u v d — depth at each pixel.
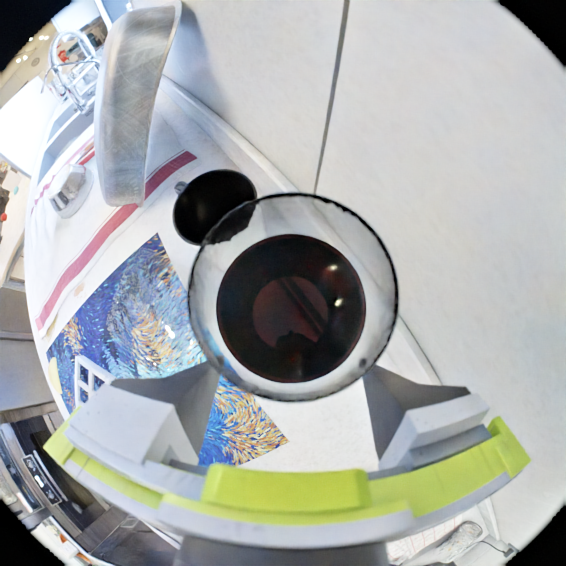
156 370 0.280
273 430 0.265
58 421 0.836
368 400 0.102
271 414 0.271
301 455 0.258
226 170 0.200
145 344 0.287
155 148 0.352
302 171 0.202
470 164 0.060
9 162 0.257
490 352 0.104
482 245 0.079
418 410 0.060
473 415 0.050
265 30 0.075
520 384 0.078
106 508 0.596
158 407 0.062
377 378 0.094
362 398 0.272
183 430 0.068
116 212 0.327
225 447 0.260
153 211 0.325
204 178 0.205
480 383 0.127
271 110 0.160
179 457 0.060
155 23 0.068
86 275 0.309
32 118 0.345
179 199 0.198
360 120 0.097
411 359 0.212
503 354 0.091
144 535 0.458
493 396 0.112
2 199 0.569
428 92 0.051
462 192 0.074
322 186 0.191
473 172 0.061
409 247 0.139
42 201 0.356
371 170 0.122
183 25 0.105
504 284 0.075
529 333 0.065
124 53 0.080
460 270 0.104
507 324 0.081
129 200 0.273
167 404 0.064
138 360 0.282
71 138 0.518
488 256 0.078
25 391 0.656
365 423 0.265
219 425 0.267
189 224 0.229
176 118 0.369
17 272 1.313
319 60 0.078
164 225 0.319
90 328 0.291
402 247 0.147
